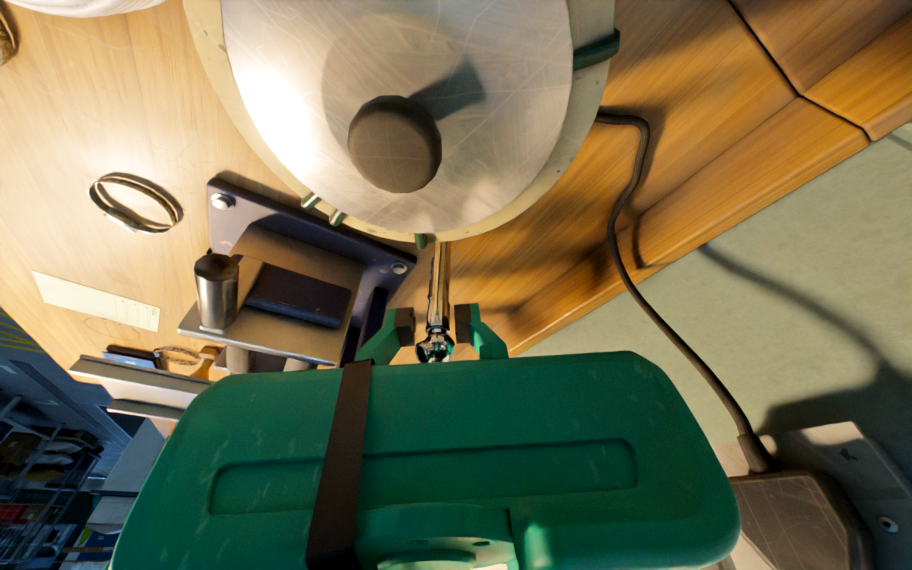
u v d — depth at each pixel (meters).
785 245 0.241
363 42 0.096
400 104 0.086
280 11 0.093
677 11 0.197
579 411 0.115
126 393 0.293
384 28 0.094
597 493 0.095
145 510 0.096
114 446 5.386
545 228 0.339
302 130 0.120
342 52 0.099
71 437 4.417
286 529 0.091
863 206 0.212
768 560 0.152
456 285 0.419
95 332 0.527
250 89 0.111
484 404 0.119
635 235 0.319
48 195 0.310
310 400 0.123
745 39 0.208
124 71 0.225
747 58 0.216
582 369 0.129
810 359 0.209
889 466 0.157
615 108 0.242
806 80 0.226
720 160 0.268
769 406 0.219
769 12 0.197
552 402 0.119
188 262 0.387
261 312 0.274
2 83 0.232
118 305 0.461
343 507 0.085
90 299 0.450
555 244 0.357
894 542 0.138
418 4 0.090
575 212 0.322
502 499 0.095
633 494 0.094
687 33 0.206
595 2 0.097
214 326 0.219
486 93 0.108
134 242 0.360
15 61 0.221
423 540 0.085
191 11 0.101
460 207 0.149
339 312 0.296
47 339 0.548
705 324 0.271
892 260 0.193
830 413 0.194
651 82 0.228
